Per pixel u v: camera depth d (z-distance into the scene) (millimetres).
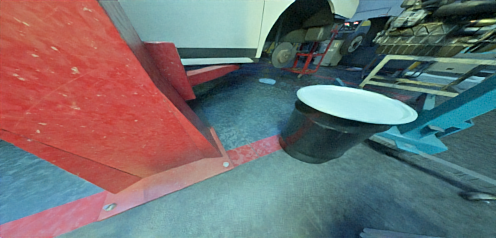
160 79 364
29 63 182
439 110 529
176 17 655
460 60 962
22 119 227
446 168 524
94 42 193
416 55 1149
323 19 1107
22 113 221
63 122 258
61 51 186
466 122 538
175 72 453
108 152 364
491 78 429
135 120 322
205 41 811
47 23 164
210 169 597
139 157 436
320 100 476
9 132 233
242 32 848
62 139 282
